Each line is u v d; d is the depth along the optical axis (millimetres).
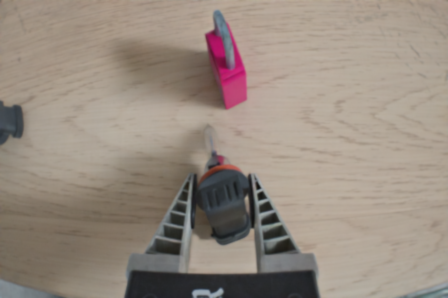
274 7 233
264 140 212
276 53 225
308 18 228
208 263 199
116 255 207
